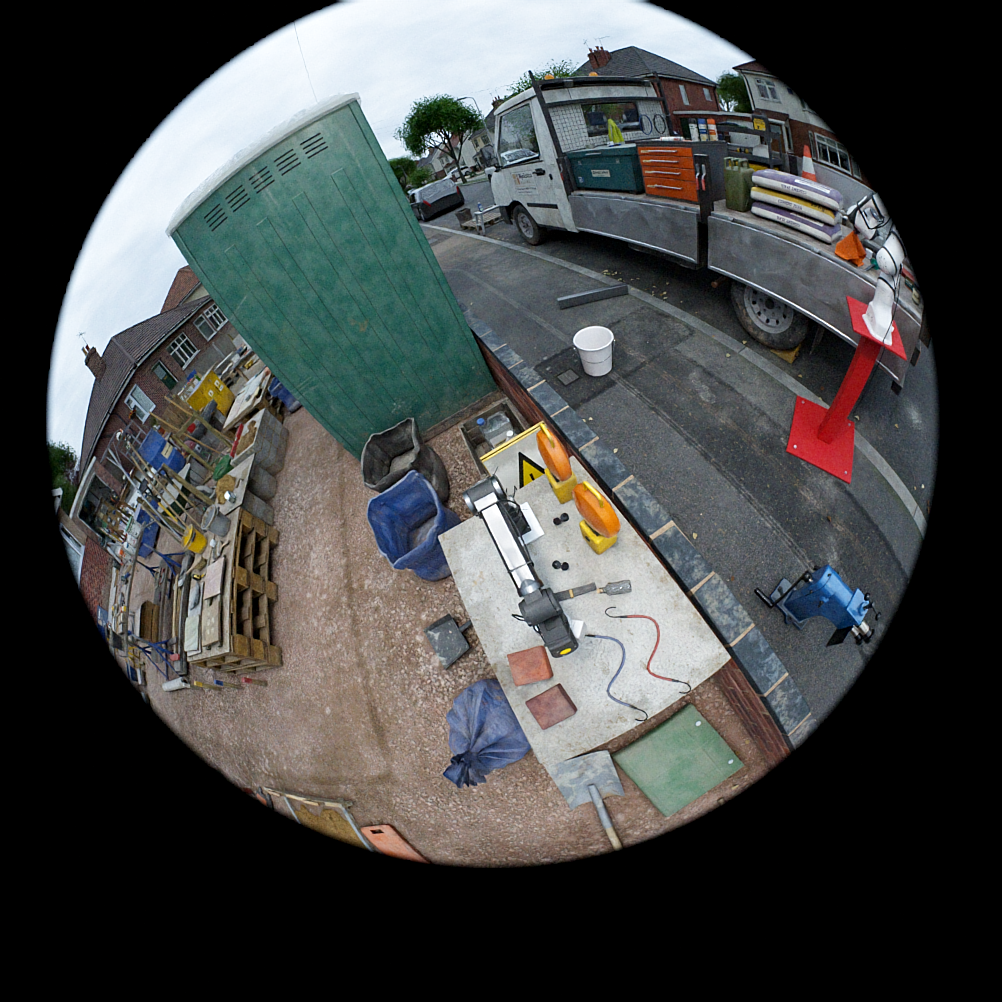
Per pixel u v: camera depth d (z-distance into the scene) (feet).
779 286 4.154
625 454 5.536
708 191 4.481
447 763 2.829
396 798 2.329
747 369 5.565
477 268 14.631
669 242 6.412
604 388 6.752
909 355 1.638
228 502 6.893
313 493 7.889
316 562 6.255
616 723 1.743
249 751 2.813
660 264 9.565
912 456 2.190
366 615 5.043
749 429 4.754
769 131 4.121
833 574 1.841
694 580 2.429
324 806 1.988
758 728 1.423
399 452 6.526
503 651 2.562
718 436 4.968
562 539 3.172
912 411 2.527
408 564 4.259
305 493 8.030
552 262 12.244
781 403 4.720
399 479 5.352
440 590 5.028
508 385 6.498
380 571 5.634
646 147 5.237
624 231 7.684
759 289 4.678
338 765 2.846
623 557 2.802
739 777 1.136
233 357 12.438
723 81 33.433
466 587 3.154
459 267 15.745
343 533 6.588
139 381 23.206
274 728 3.402
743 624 1.916
